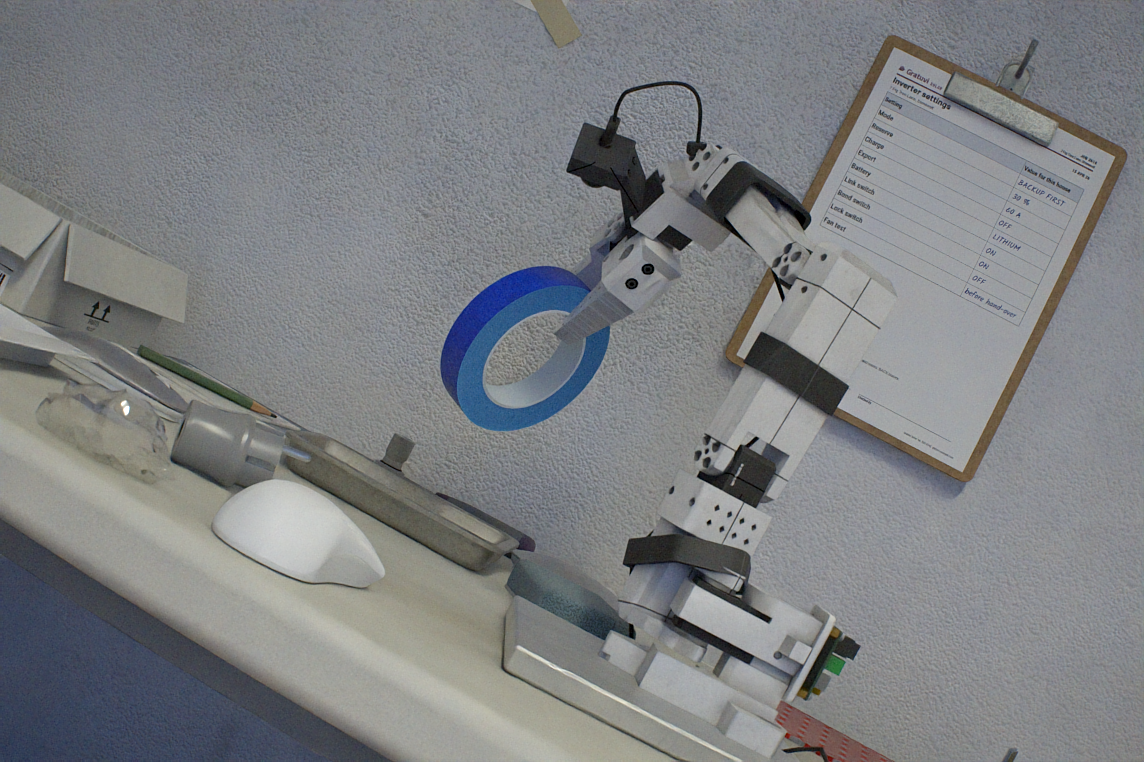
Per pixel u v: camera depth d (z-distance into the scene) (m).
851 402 1.252
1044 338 1.255
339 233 1.341
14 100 1.397
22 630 1.343
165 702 1.319
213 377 1.267
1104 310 1.251
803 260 0.844
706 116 1.310
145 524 0.653
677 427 1.287
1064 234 1.243
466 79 1.341
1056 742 1.221
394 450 1.231
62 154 1.384
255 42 1.370
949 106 1.269
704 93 1.313
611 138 0.949
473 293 1.321
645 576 0.833
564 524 1.291
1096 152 1.247
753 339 1.269
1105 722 1.217
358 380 1.326
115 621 0.695
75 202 1.378
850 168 1.275
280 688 0.639
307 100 1.358
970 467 1.233
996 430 1.234
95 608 0.697
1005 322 1.241
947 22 1.292
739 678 0.807
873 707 1.243
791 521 1.267
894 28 1.297
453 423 1.311
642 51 1.323
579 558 1.286
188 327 1.351
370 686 0.632
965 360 1.243
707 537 0.826
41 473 0.660
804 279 0.832
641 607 0.831
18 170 1.389
